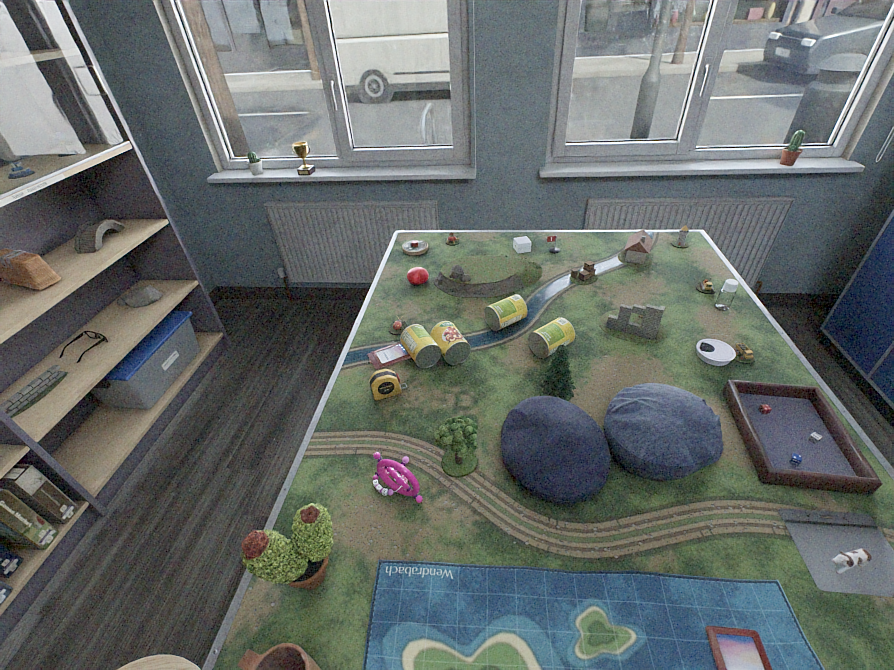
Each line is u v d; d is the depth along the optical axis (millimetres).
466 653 656
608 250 1596
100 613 1555
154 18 2099
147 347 2133
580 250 1607
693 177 2301
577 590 715
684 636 659
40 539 1595
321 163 2518
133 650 1460
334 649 671
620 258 1539
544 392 1018
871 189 2247
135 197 2103
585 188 2396
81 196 2075
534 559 760
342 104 2286
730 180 2291
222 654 674
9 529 1517
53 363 1886
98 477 1853
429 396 1075
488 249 1651
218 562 1674
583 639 662
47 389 1749
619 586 715
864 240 2417
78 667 1431
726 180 2293
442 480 891
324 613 711
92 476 1858
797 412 966
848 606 680
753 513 803
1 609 1468
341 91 2259
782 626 660
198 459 2056
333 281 2913
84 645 1479
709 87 2087
